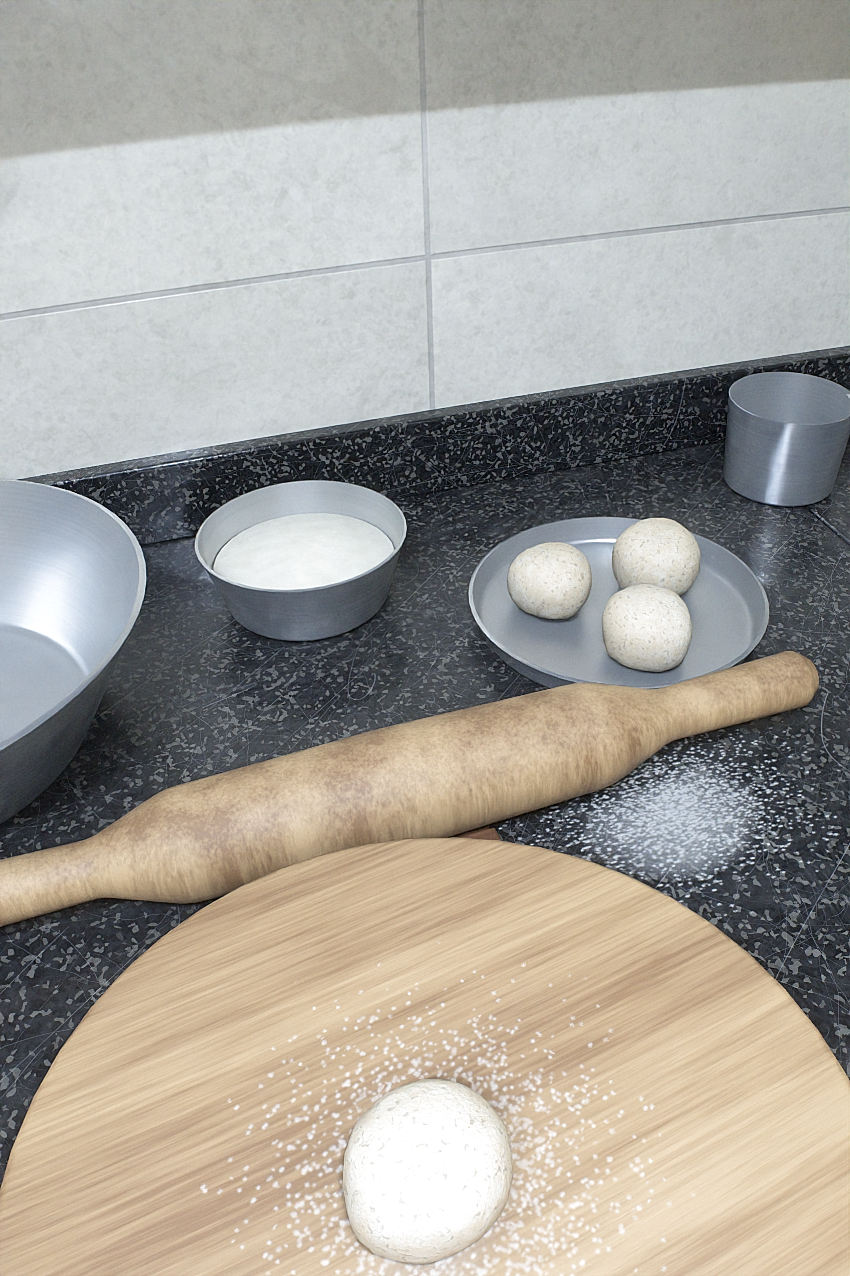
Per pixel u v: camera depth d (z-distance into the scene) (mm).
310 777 377
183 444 583
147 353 547
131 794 441
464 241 560
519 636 518
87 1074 296
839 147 589
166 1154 276
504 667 500
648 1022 303
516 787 390
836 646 504
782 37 542
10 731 475
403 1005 311
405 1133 248
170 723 477
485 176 543
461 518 611
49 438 558
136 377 552
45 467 567
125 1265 253
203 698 490
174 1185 269
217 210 514
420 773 381
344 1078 293
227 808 370
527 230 567
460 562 574
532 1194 265
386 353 586
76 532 509
